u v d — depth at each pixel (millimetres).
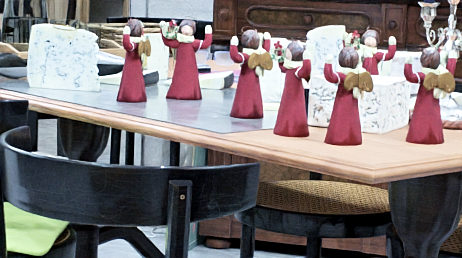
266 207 3194
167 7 5168
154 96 2773
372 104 2386
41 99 2686
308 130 2332
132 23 2656
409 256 2558
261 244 4783
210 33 2739
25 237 2656
